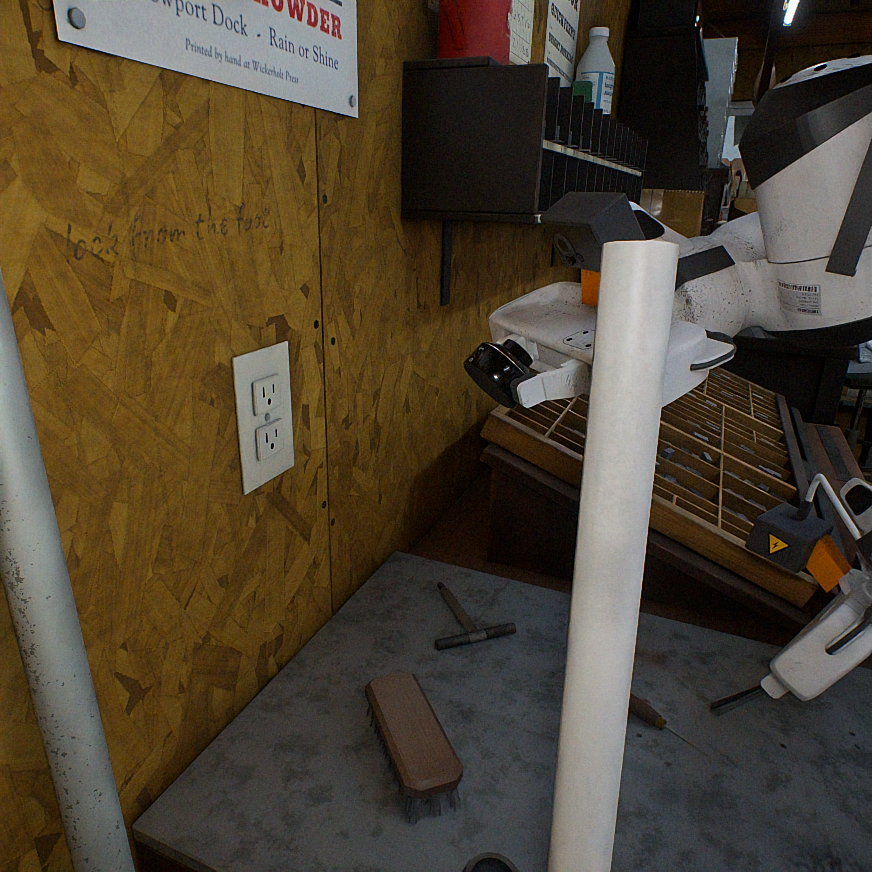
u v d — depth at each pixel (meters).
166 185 0.407
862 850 0.457
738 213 1.806
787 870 0.442
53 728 0.211
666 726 0.551
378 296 0.687
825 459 1.216
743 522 0.778
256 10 0.452
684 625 0.695
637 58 1.718
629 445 0.238
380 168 0.648
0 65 0.306
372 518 0.761
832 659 0.473
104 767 0.224
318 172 0.553
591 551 0.250
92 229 0.364
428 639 0.663
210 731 0.539
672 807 0.486
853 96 0.381
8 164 0.316
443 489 0.973
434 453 0.914
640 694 0.596
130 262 0.391
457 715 0.567
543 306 0.544
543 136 0.631
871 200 0.392
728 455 0.950
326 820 0.469
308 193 0.544
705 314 0.477
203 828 0.461
